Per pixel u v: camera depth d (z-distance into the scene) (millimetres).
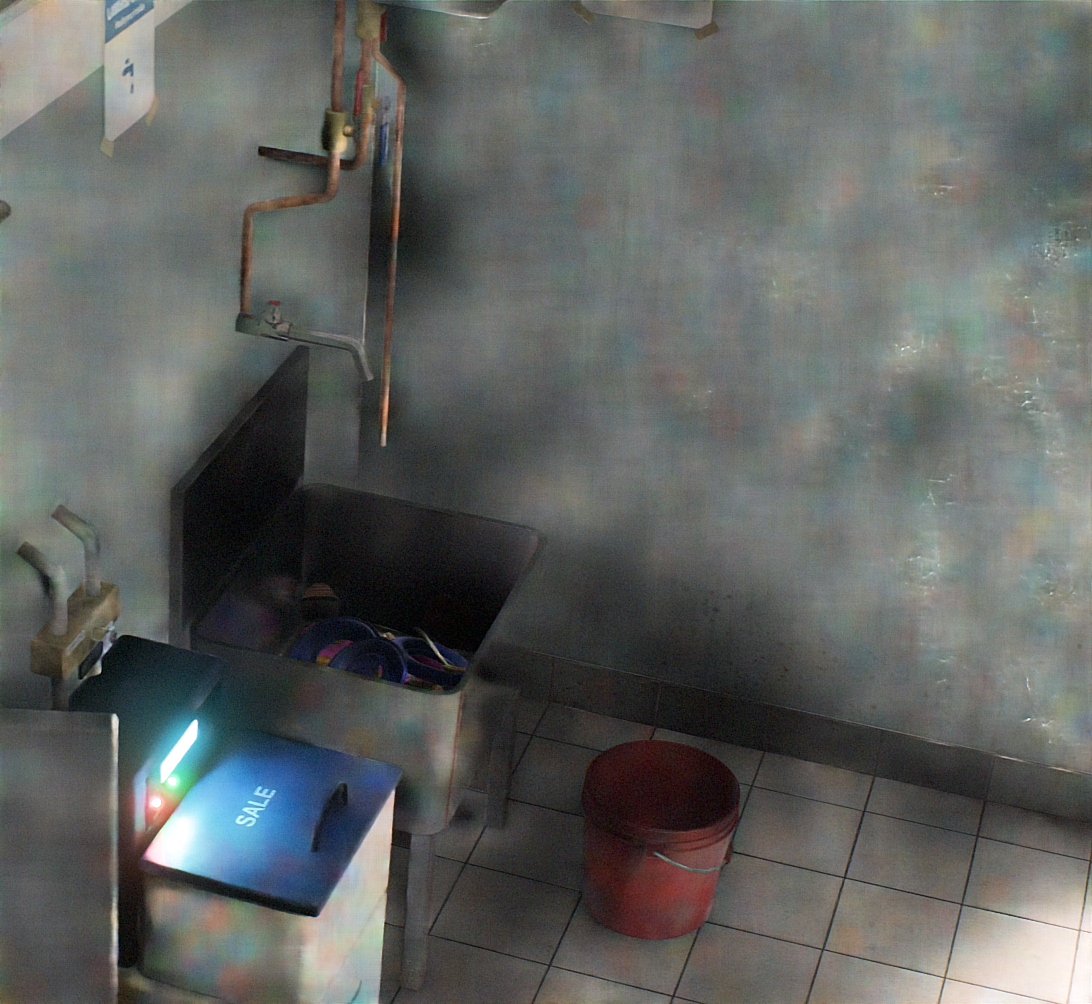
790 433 4022
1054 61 3590
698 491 4135
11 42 2748
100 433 3221
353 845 3046
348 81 3927
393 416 4314
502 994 3710
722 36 3790
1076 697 4004
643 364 4079
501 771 4037
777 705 4251
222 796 3135
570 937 3833
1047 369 3795
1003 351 3813
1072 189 3660
